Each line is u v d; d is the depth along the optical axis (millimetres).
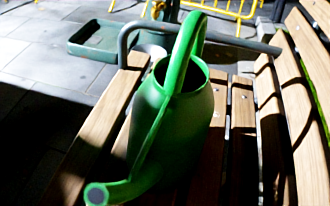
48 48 1746
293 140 463
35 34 1887
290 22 694
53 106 1324
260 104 674
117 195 241
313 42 528
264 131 590
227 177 584
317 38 519
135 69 834
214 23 2441
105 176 529
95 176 1052
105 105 691
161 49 1592
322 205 303
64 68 1587
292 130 481
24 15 2159
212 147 628
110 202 222
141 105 455
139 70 832
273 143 528
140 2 2622
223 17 2614
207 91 469
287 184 422
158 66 494
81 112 1320
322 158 360
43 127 1207
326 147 382
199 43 563
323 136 402
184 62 402
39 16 2152
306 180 372
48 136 1171
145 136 445
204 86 449
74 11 2283
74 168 532
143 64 861
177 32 716
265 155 536
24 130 1172
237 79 870
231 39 694
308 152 402
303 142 429
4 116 1215
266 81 699
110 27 2020
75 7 2360
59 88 1438
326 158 359
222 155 613
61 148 1132
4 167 994
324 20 504
